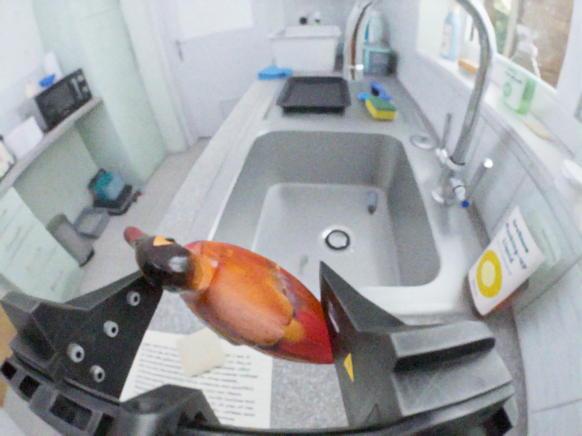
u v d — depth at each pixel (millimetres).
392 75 929
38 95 893
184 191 489
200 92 2109
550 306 187
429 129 598
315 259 559
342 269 536
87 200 1833
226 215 459
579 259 151
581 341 120
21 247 862
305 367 260
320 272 116
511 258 201
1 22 511
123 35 1398
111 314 80
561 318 163
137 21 1379
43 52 1025
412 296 304
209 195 467
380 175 668
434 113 589
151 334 291
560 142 260
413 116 646
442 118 541
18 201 841
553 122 274
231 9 1536
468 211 397
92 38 1115
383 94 679
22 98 978
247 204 566
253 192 606
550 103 271
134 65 1631
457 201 344
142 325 99
